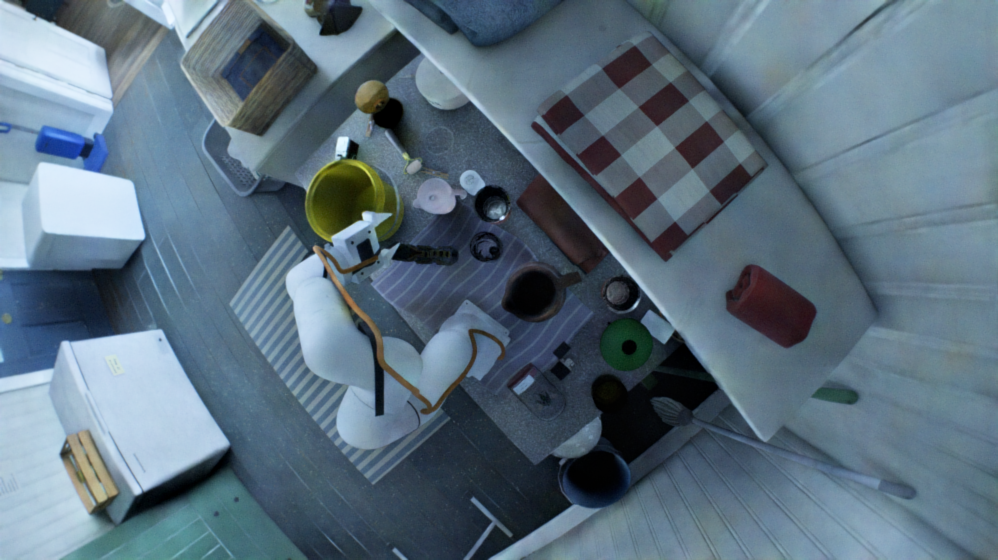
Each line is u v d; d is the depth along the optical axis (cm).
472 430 191.1
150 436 146.3
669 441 178.6
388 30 97.5
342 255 66.9
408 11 42.1
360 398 50.2
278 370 196.4
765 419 40.4
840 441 78.9
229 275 198.5
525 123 41.5
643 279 41.1
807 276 39.8
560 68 41.1
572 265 96.2
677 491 142.3
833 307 39.7
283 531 200.4
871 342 44.6
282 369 196.2
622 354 87.3
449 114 97.3
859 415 60.9
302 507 198.6
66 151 173.0
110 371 143.4
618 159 38.0
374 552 196.3
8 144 122.9
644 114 37.8
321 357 44.6
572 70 41.1
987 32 9.8
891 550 53.1
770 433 40.4
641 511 147.8
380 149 98.5
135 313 205.6
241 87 97.5
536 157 41.5
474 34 38.9
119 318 207.3
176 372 191.4
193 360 201.8
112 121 206.8
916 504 52.0
